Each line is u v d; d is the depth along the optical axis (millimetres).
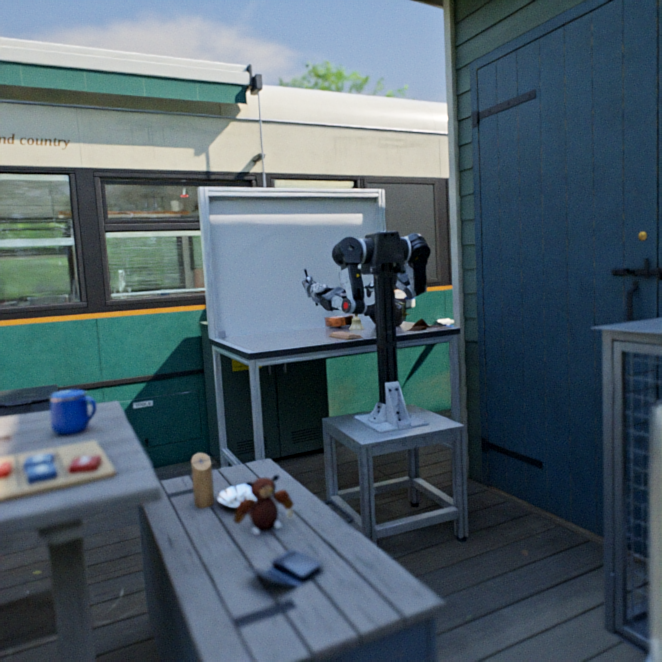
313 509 1516
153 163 3164
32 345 2948
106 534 2422
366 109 3786
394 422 2152
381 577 1166
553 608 1739
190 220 3291
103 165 3048
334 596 1107
